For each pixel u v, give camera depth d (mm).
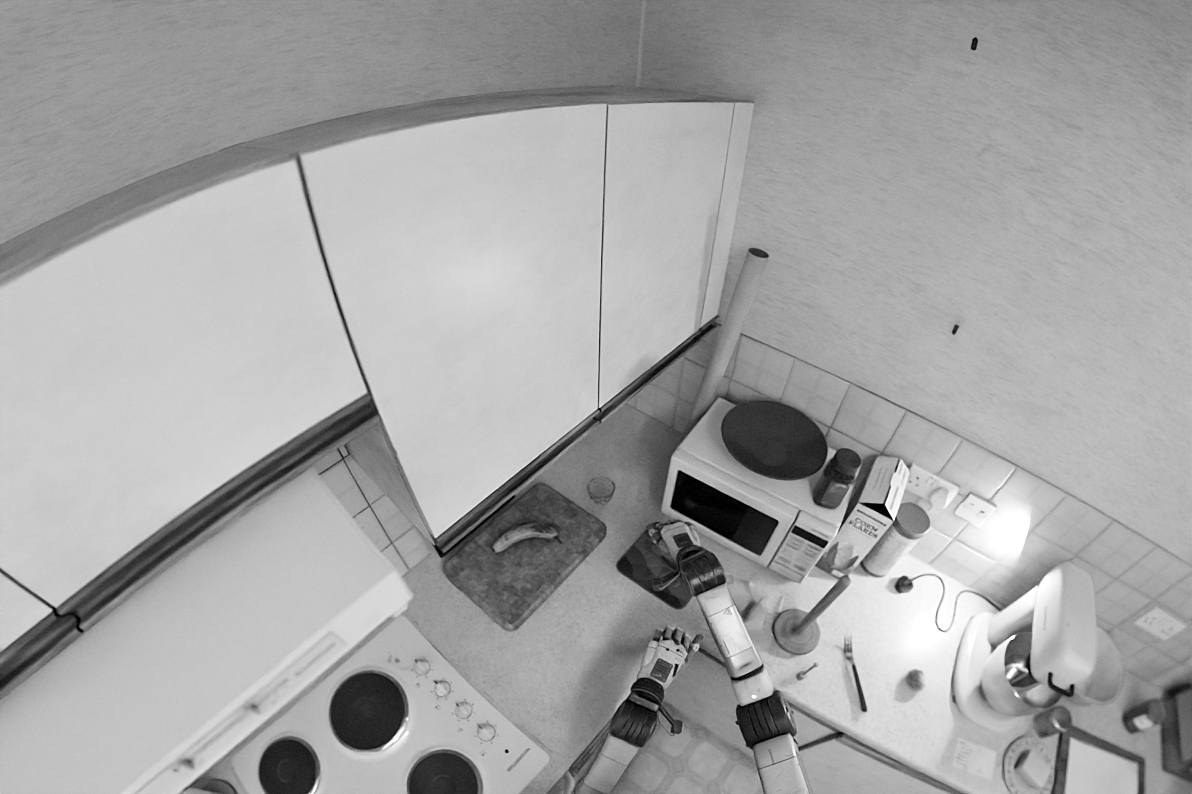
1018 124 563
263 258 300
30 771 129
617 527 1245
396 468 559
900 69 641
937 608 1051
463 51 609
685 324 1064
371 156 337
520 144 463
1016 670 825
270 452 374
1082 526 795
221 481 335
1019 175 608
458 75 628
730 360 1258
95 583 234
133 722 195
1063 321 672
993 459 897
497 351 595
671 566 1143
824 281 978
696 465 1095
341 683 819
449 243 454
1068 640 627
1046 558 894
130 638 244
